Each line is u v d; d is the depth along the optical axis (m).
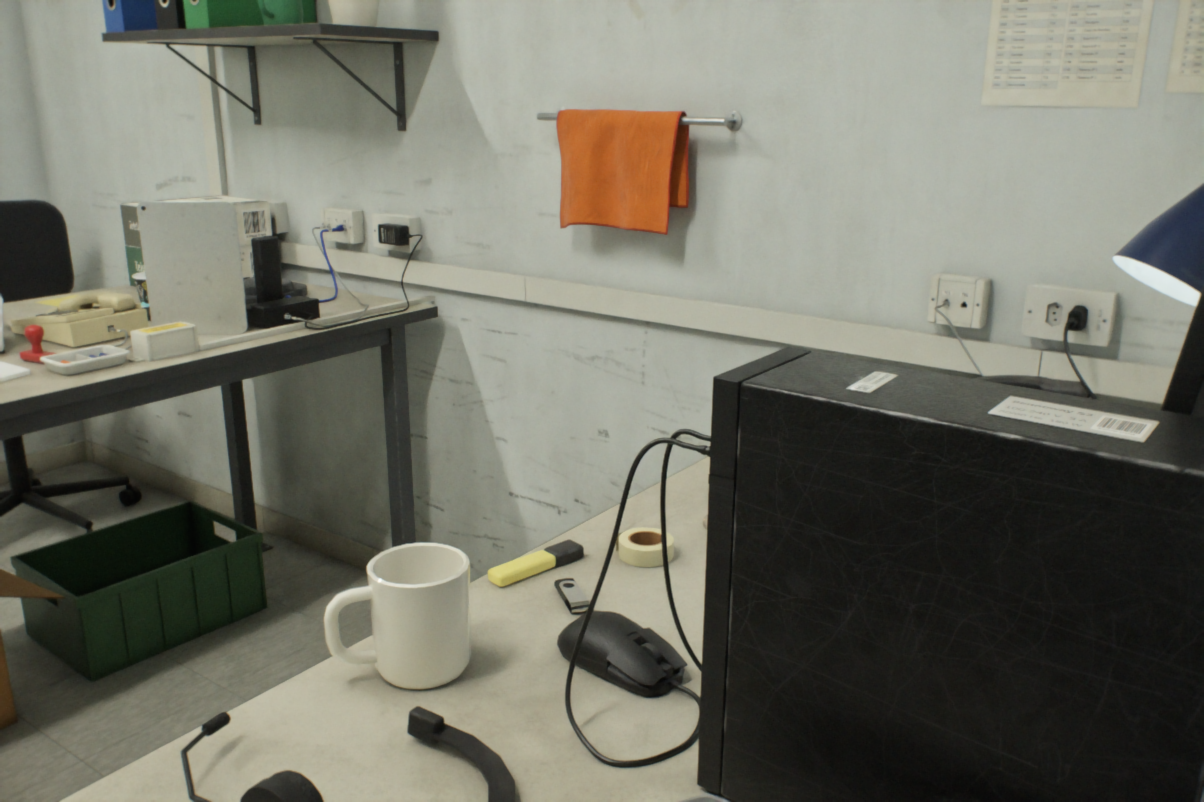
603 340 2.031
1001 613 0.537
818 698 0.619
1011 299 1.553
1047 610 0.522
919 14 1.534
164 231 1.899
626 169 1.816
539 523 2.255
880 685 0.591
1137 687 0.503
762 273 1.790
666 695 0.805
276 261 2.040
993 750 0.558
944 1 1.510
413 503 2.347
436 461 2.407
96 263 3.102
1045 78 1.454
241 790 0.693
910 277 1.637
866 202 1.650
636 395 2.015
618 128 1.808
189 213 1.889
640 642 0.831
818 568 0.598
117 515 2.984
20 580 2.121
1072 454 0.496
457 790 0.695
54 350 1.830
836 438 0.571
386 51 2.192
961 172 1.552
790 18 1.653
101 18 2.785
